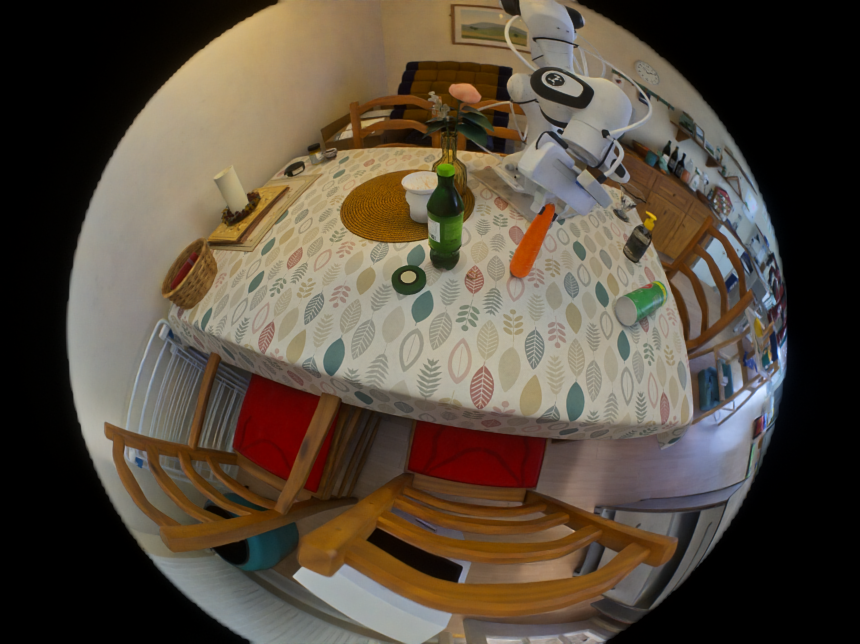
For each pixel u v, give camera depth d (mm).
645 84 580
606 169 295
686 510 282
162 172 348
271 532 644
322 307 510
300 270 565
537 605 93
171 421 597
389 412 569
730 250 347
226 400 956
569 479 954
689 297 1429
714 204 956
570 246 578
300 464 477
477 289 517
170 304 585
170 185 415
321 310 506
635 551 124
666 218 1292
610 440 1016
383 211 646
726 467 625
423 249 574
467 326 478
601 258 561
